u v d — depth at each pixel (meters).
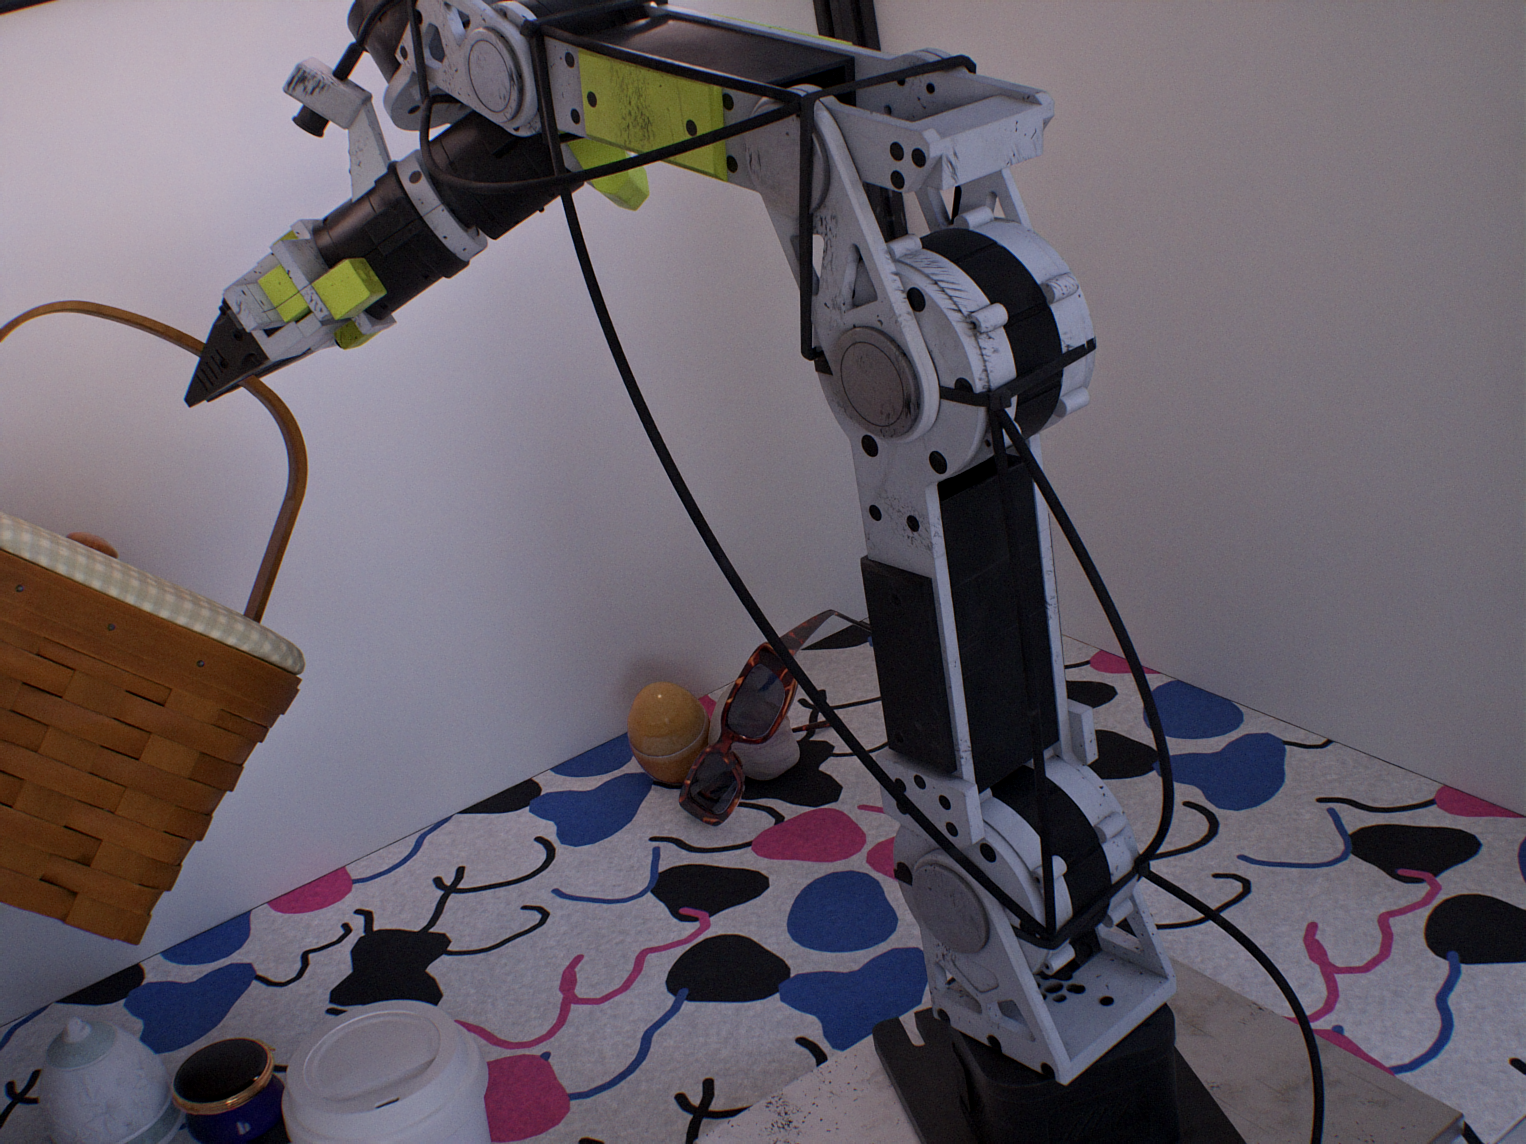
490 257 1.087
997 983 0.714
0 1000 1.012
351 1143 0.704
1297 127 0.920
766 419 1.240
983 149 0.585
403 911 1.071
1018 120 0.592
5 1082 0.964
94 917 0.717
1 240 0.912
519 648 1.169
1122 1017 0.725
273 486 1.041
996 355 0.599
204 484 1.015
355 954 1.036
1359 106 0.880
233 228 0.987
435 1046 0.738
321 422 1.049
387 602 1.104
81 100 0.918
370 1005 0.771
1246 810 1.020
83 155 0.926
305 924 1.074
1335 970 0.875
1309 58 0.895
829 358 0.638
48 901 0.706
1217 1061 0.811
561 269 1.118
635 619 1.217
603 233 1.128
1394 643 1.000
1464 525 0.926
